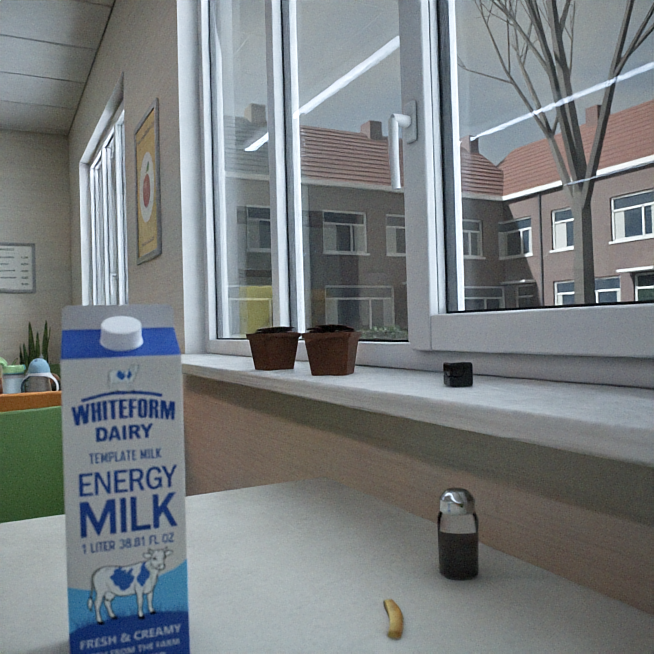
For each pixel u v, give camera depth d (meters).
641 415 0.544
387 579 0.609
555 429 0.557
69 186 5.825
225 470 1.927
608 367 0.794
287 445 1.506
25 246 5.596
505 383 0.866
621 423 0.506
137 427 0.450
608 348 0.768
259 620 0.530
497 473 0.871
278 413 1.550
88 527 0.437
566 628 0.499
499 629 0.502
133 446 0.449
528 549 0.822
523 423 0.591
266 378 1.157
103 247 4.507
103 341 0.457
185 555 0.460
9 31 3.754
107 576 0.441
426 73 1.093
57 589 0.604
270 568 0.645
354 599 0.566
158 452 0.454
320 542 0.720
